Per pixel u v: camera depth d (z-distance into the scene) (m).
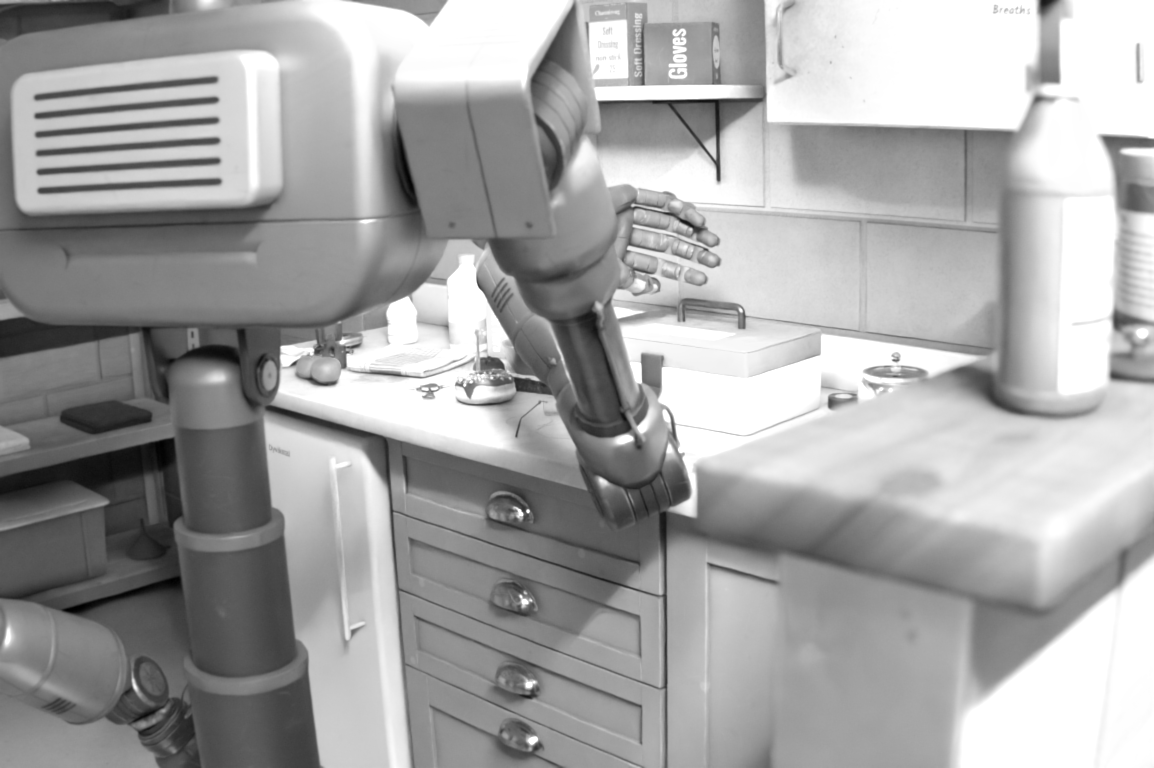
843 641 0.597
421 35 1.316
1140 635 0.749
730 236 2.341
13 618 1.480
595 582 1.881
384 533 2.255
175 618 3.565
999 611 0.577
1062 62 0.617
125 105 1.203
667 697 1.841
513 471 1.964
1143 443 0.613
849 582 0.589
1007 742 0.611
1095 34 1.577
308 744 1.476
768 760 1.716
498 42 1.179
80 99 1.217
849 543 0.566
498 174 1.190
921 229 2.064
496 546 2.025
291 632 1.463
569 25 1.296
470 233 1.242
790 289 2.269
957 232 2.018
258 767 1.430
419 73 1.158
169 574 3.718
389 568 2.272
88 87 1.212
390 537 2.267
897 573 0.551
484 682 2.110
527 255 1.296
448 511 2.094
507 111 1.143
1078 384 0.660
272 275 1.250
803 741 0.624
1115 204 1.818
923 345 2.104
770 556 1.646
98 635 1.597
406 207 1.277
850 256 2.169
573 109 1.263
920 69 1.773
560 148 1.227
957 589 0.530
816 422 0.677
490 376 2.151
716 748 1.780
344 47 1.186
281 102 1.213
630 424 1.484
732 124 2.292
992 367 0.796
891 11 1.786
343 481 2.264
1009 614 0.586
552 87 1.248
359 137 1.201
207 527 1.389
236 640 1.406
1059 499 0.534
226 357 1.374
